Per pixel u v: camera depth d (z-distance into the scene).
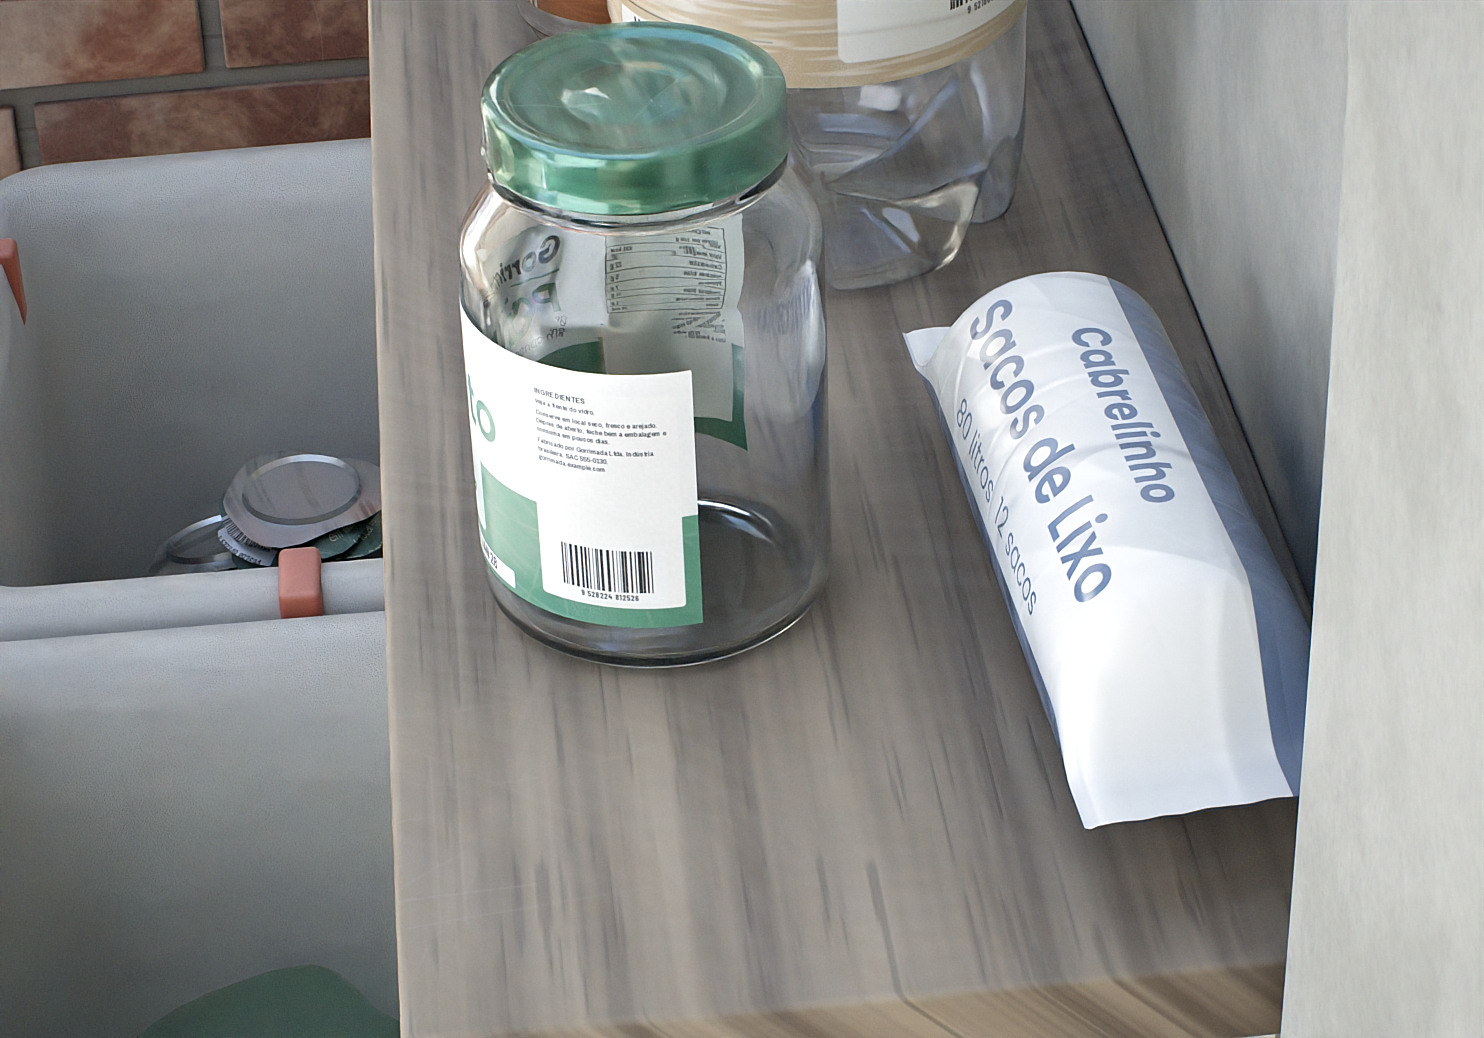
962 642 0.780
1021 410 0.761
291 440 1.740
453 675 0.776
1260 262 0.815
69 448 1.702
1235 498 0.734
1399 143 0.543
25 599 1.374
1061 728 0.706
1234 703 0.703
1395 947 0.588
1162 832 0.725
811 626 0.787
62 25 1.799
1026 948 0.697
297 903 1.412
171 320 1.691
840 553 0.809
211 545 1.658
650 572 0.756
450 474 0.841
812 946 0.700
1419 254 0.537
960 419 0.785
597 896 0.714
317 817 1.386
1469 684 0.529
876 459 0.840
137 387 1.711
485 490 0.771
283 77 1.834
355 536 1.608
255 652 1.345
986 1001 0.689
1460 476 0.525
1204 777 0.698
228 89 1.831
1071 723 0.703
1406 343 0.550
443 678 0.775
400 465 0.845
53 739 1.353
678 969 0.695
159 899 1.405
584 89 0.736
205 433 1.731
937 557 0.807
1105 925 0.702
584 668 0.777
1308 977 0.658
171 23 1.805
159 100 1.830
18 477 1.543
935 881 0.715
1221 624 0.700
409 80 1.007
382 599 1.378
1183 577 0.700
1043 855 0.720
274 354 1.709
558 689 0.771
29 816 1.367
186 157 1.663
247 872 1.400
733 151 0.716
